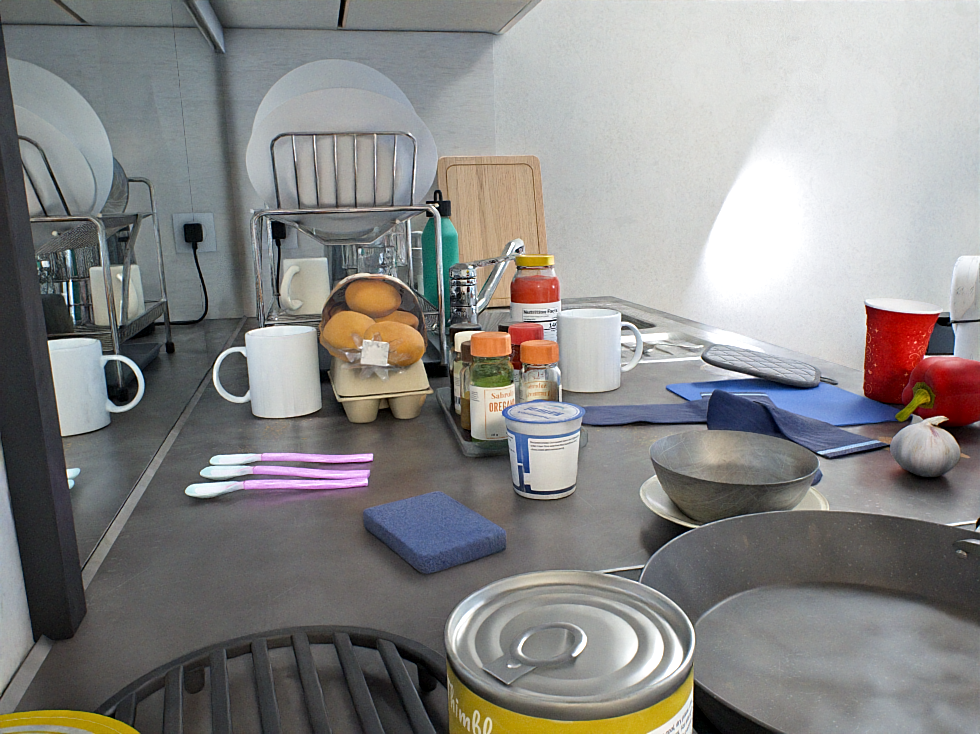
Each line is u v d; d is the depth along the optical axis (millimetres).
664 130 1895
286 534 582
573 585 272
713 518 548
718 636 413
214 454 777
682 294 1988
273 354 885
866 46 1969
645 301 1969
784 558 472
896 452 667
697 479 532
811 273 2057
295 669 412
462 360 802
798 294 2060
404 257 1429
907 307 911
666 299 1981
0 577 408
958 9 2005
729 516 539
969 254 2153
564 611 254
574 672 221
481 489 662
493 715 211
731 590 455
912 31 1988
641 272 1952
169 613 473
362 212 1029
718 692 367
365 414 865
